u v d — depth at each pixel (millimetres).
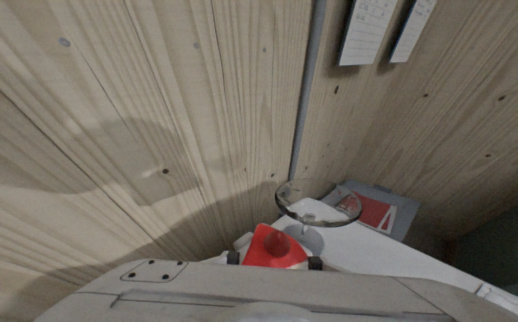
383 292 90
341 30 416
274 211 757
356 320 73
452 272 273
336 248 316
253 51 296
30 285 259
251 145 422
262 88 351
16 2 139
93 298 80
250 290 89
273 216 778
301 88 432
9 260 226
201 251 530
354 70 560
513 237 700
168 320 68
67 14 158
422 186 1044
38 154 192
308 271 112
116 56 192
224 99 308
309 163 727
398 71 838
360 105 760
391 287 95
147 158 274
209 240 526
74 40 168
